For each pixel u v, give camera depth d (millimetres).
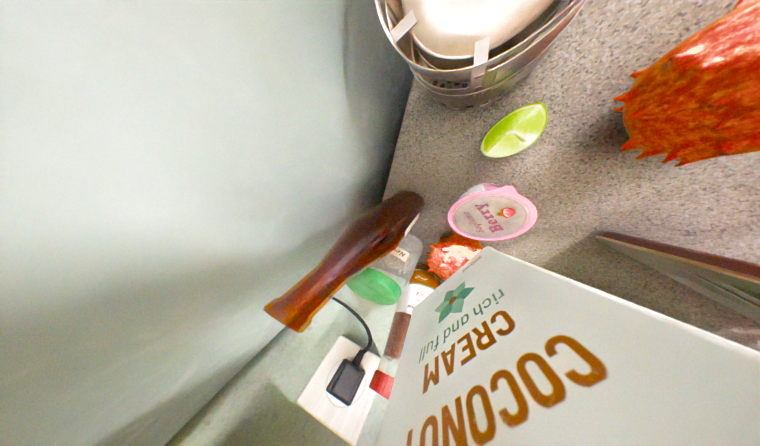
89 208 54
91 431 87
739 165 112
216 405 186
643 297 192
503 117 140
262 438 173
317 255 208
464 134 164
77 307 62
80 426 82
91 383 77
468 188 189
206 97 64
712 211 130
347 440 164
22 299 52
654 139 96
